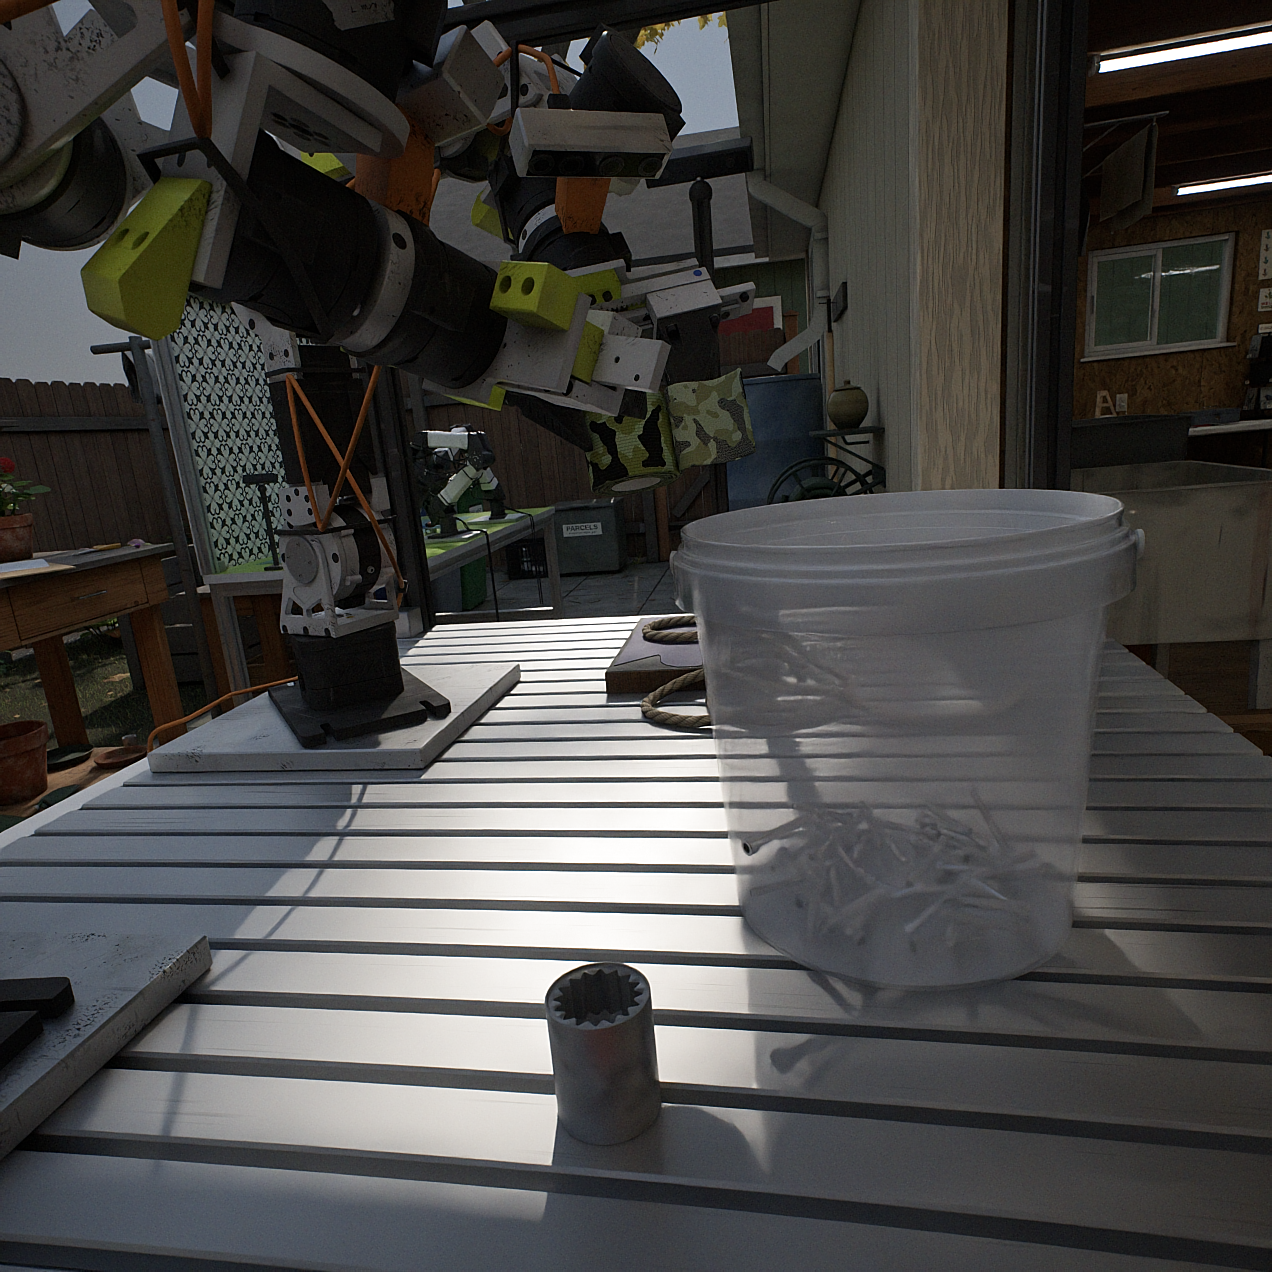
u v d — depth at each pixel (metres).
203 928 0.497
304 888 0.531
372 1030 0.397
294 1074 0.383
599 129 0.502
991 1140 0.310
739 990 0.400
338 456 0.692
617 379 0.373
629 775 0.654
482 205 0.623
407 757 0.704
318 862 0.565
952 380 1.671
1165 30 2.803
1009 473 1.711
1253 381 5.910
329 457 0.754
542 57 0.516
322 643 0.779
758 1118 0.327
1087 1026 0.360
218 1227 0.305
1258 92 3.814
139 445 6.797
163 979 0.425
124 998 0.408
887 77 2.070
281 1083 0.369
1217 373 6.077
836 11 2.583
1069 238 0.961
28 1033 0.383
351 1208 0.306
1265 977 0.381
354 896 0.516
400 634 1.188
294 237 0.306
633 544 7.229
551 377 0.370
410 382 7.095
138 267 0.293
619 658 0.895
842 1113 0.335
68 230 0.330
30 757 2.556
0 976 0.437
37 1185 0.331
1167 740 0.631
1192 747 0.616
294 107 0.308
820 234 4.225
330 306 0.338
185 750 0.750
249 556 3.227
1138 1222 0.277
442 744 0.739
